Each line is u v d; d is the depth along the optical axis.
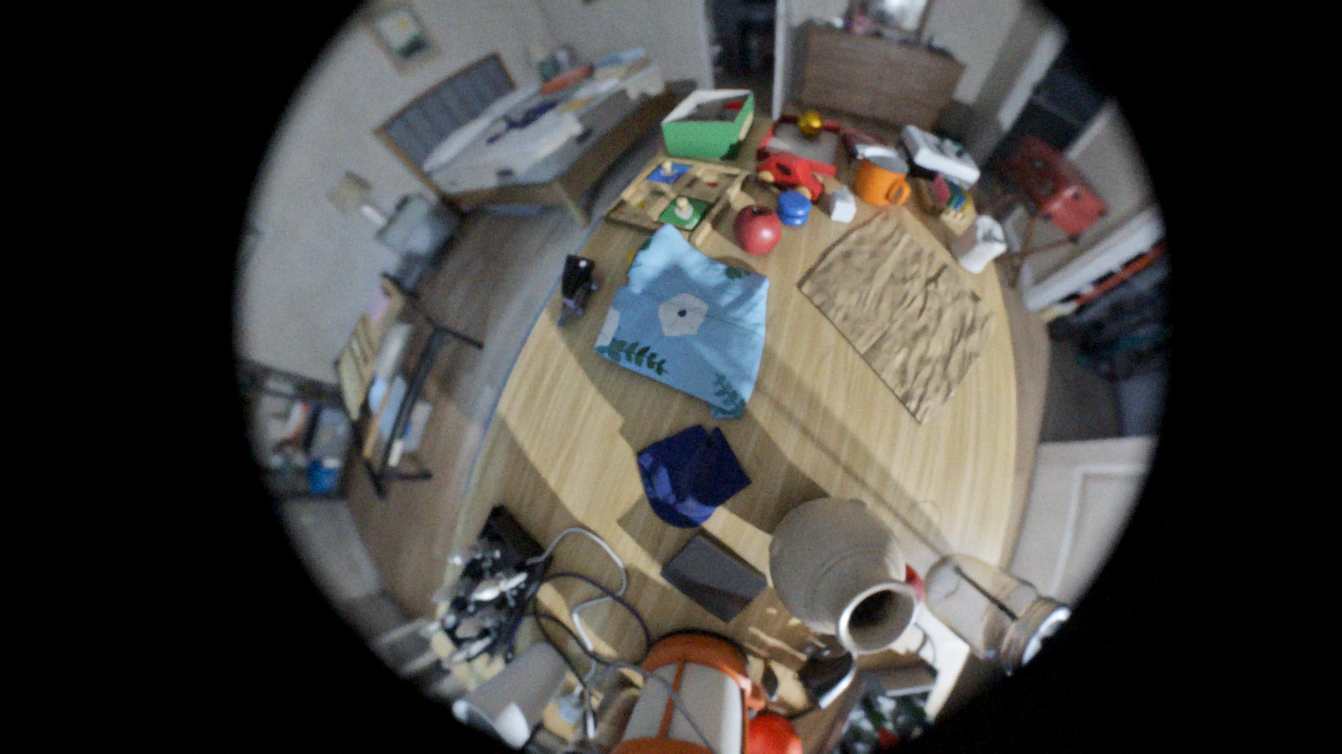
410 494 0.857
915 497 0.194
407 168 1.272
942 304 0.280
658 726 0.055
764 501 0.223
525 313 1.289
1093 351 0.609
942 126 1.630
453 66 1.161
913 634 0.117
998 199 0.961
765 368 0.283
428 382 1.187
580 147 1.229
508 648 0.134
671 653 0.130
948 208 0.330
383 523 0.752
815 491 0.220
